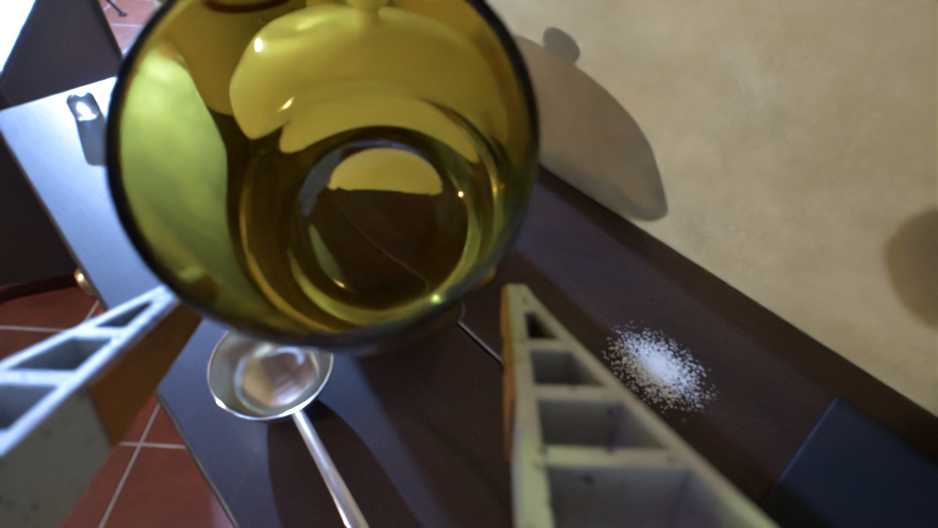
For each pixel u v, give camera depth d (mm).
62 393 86
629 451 77
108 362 95
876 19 337
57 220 529
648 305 488
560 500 78
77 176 575
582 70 521
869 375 454
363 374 428
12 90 1212
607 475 75
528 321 114
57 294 1591
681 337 466
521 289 122
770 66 395
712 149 461
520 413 84
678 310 486
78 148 607
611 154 545
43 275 1474
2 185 1269
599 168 565
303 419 358
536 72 566
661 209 531
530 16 537
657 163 509
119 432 97
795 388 436
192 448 383
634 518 80
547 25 526
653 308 486
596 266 518
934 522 367
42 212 1346
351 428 397
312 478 372
